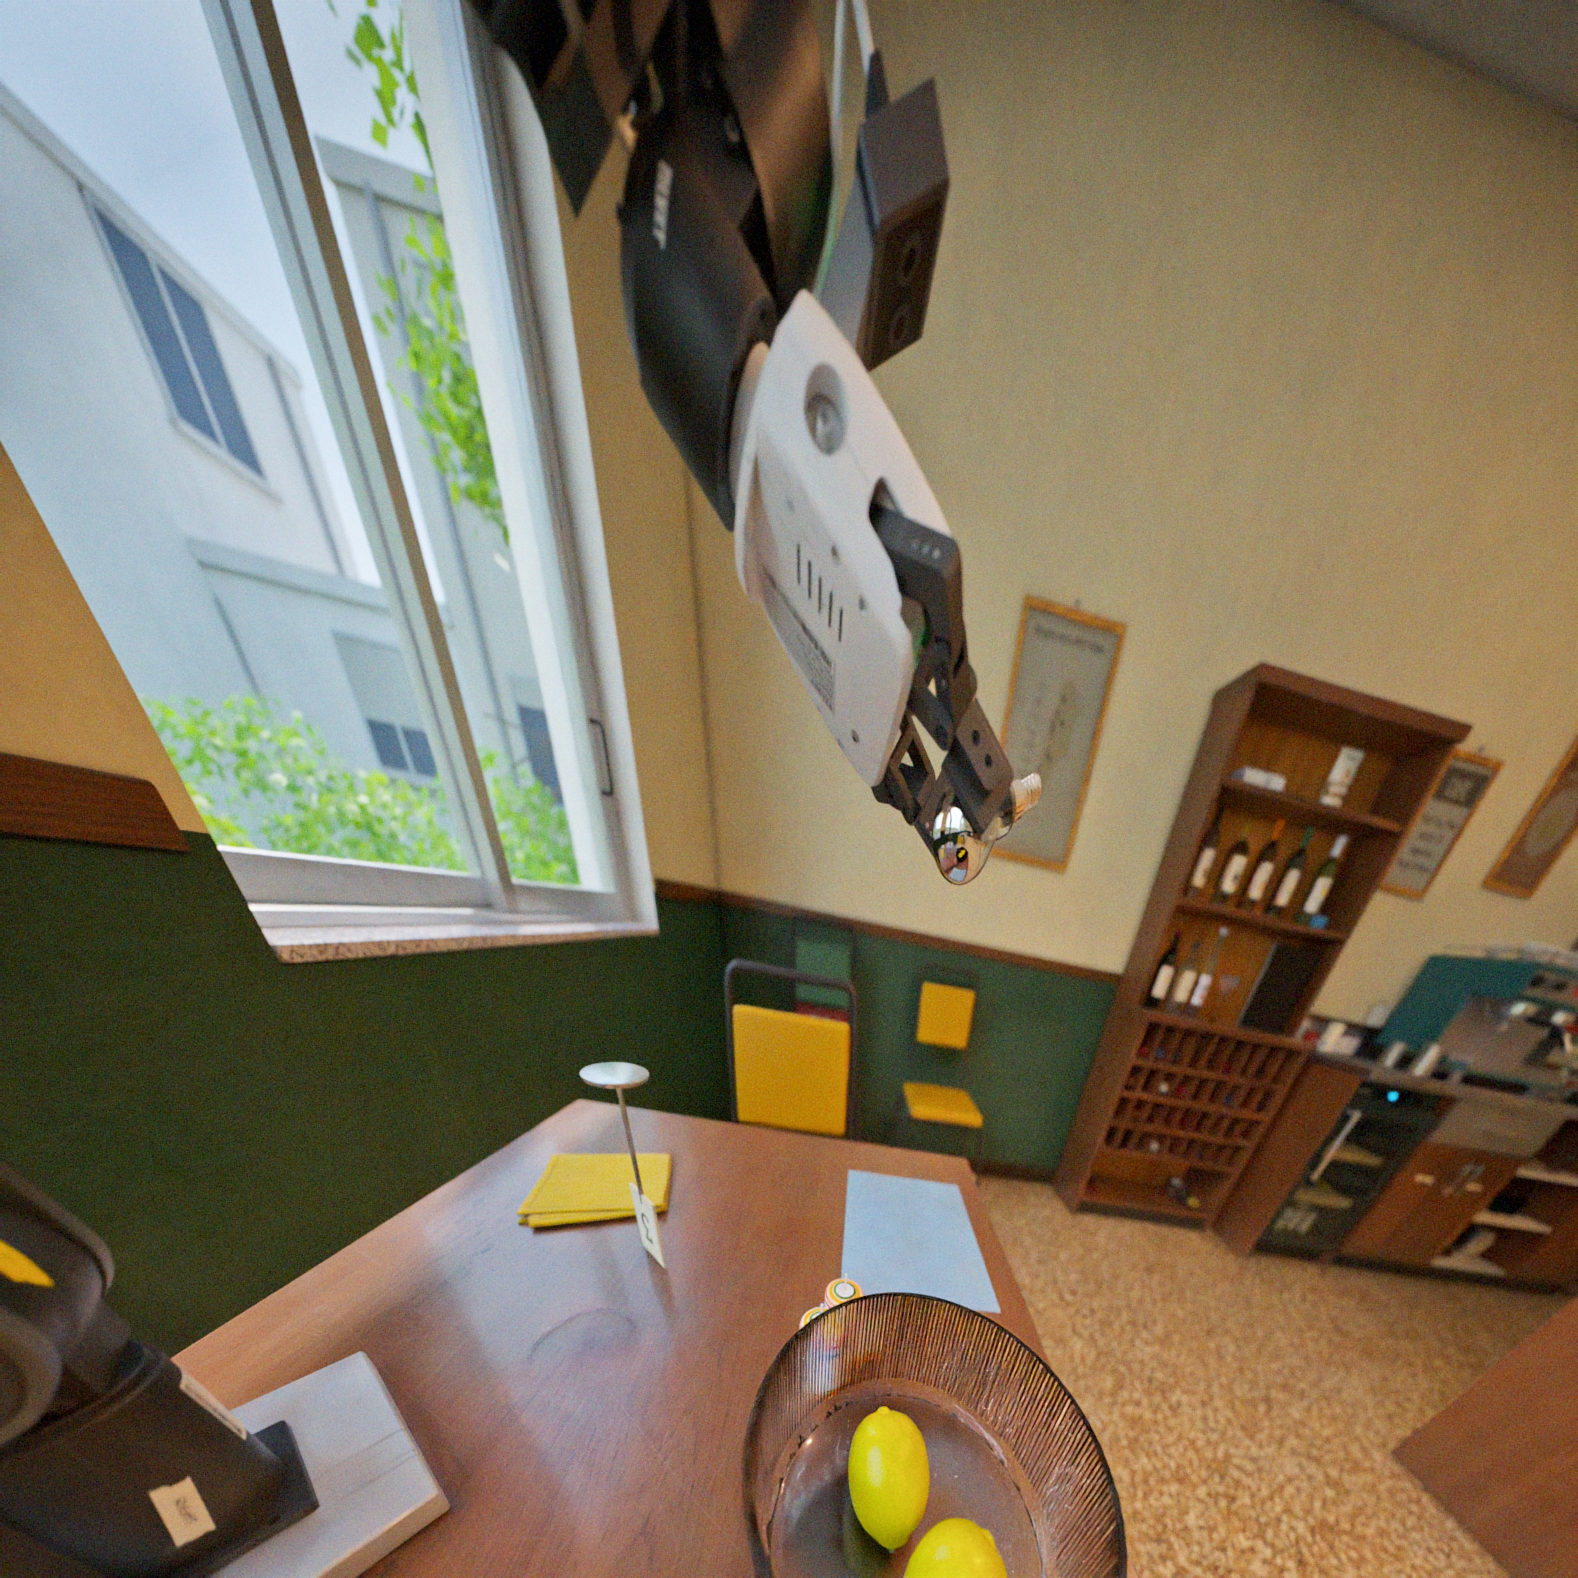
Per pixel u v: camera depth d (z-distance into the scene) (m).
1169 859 1.933
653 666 1.321
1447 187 1.231
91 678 0.383
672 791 1.499
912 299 0.206
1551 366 1.379
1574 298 1.321
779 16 0.162
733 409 0.190
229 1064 0.483
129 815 0.403
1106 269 1.280
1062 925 2.119
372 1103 0.629
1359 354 1.360
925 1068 2.454
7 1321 0.151
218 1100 0.476
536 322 0.908
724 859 1.958
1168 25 1.117
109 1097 0.406
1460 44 1.124
